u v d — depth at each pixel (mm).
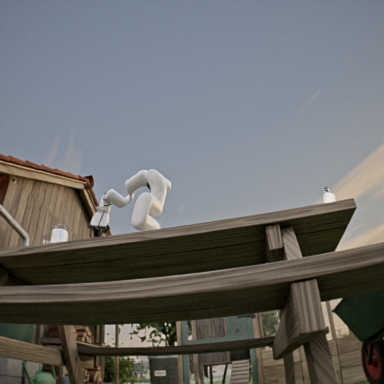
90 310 614
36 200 4014
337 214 956
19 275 1326
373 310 1290
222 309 640
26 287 591
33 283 1432
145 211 1526
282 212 978
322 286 553
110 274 1315
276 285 510
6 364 2216
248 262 1267
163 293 531
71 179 4704
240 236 1042
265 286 509
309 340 591
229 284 515
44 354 1403
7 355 1149
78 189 5155
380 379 1496
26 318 722
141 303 563
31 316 695
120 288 552
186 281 534
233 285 513
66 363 1551
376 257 478
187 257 1176
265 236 1056
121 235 1060
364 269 489
